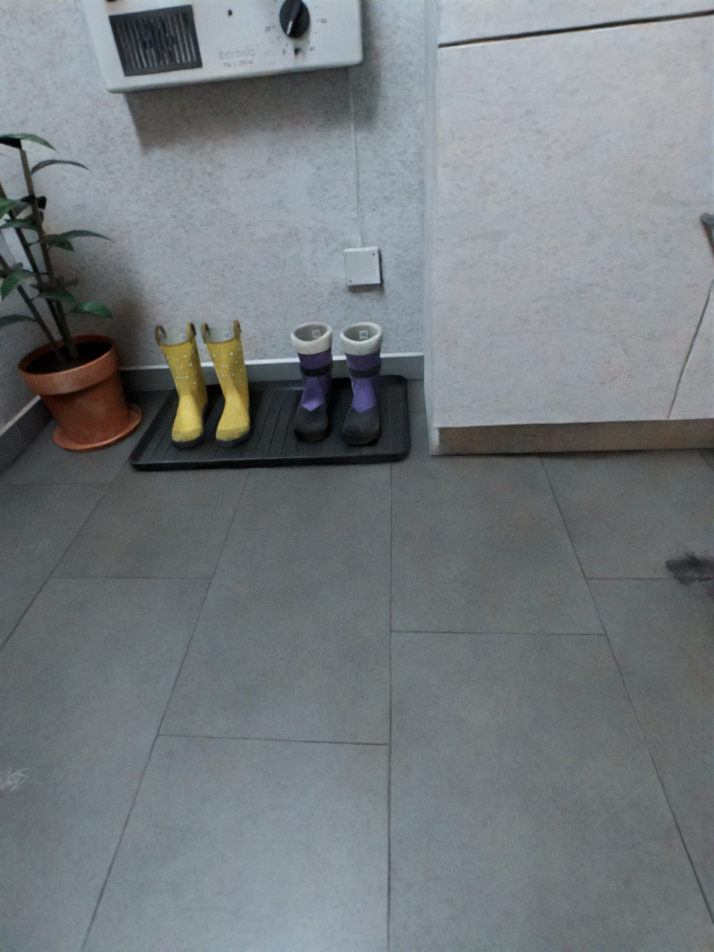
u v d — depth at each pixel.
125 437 1.246
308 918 0.512
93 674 0.751
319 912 0.515
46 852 0.578
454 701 0.671
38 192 1.160
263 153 1.078
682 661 0.685
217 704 0.697
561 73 0.655
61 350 1.230
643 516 0.897
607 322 0.841
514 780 0.592
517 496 0.966
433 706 0.668
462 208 0.757
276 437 1.189
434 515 0.946
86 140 1.090
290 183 1.108
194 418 1.197
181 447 1.169
